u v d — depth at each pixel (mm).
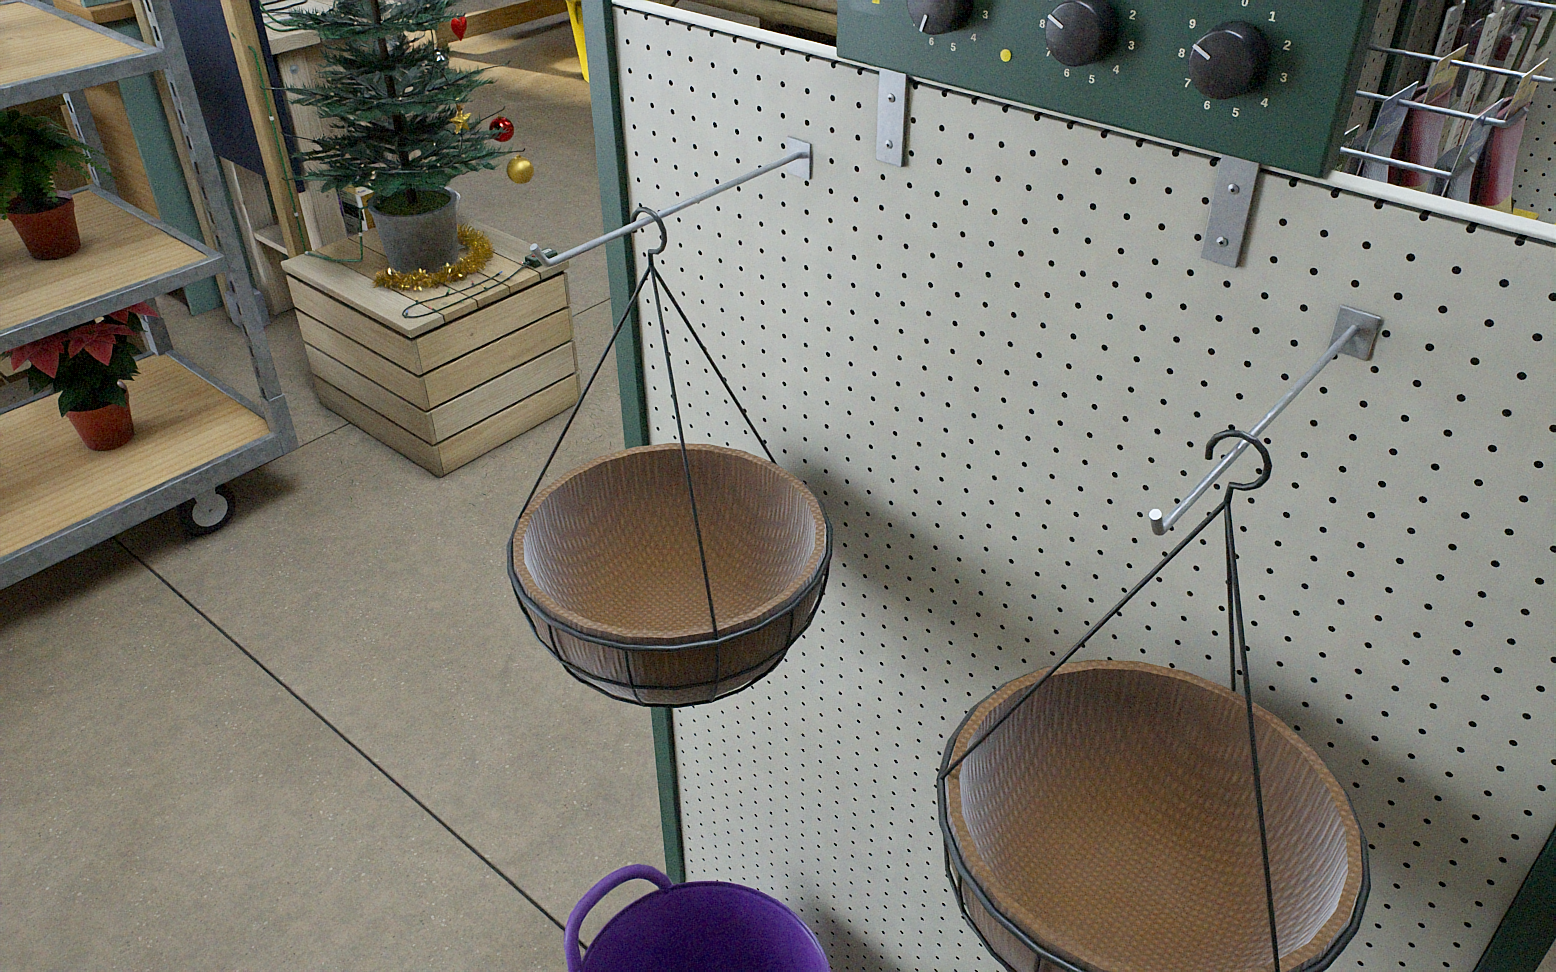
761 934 1509
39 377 2379
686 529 1156
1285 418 791
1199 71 697
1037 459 946
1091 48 734
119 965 1818
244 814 2044
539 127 4735
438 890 1922
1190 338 810
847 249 979
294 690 2277
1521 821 809
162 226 2491
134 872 1951
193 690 2277
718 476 1134
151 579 2537
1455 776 827
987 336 924
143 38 3019
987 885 740
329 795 2076
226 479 2569
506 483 2813
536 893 1918
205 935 1858
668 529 1156
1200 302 794
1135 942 845
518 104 4954
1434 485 745
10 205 2354
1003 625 1056
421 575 2546
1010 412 943
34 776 2111
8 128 2283
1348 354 741
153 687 2284
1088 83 768
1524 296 664
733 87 981
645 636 919
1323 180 707
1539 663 752
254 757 2145
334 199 3059
